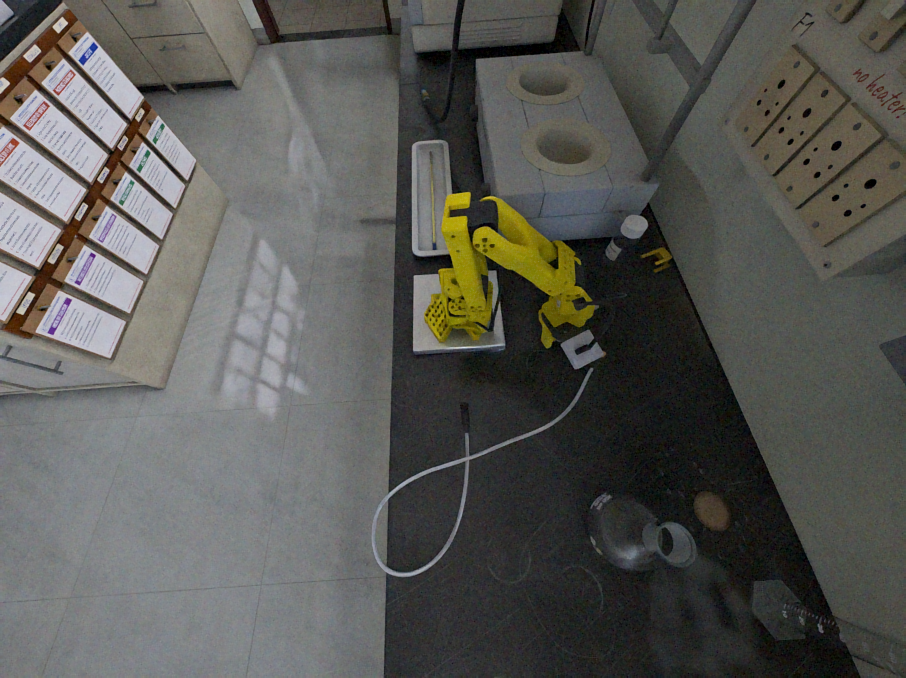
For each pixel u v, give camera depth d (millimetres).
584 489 432
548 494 431
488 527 417
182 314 1456
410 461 455
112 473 1207
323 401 1298
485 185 580
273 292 1538
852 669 348
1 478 1213
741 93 373
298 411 1284
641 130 663
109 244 1144
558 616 376
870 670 338
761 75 348
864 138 264
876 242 264
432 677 357
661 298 555
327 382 1332
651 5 458
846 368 340
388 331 1425
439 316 524
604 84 620
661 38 416
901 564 308
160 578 1059
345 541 1086
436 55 928
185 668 960
